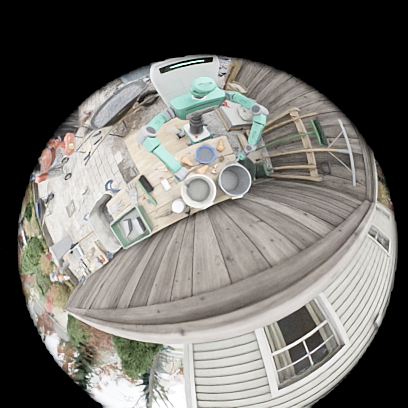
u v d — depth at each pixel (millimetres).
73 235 1592
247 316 201
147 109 641
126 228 954
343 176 300
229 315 220
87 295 772
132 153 1117
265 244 402
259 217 596
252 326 225
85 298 729
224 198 992
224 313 242
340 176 339
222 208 1015
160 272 544
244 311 214
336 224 262
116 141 876
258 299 234
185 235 818
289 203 592
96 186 1231
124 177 1322
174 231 1031
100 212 1259
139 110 601
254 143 514
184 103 281
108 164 1087
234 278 341
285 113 332
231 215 781
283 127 594
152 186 849
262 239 433
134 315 325
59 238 1446
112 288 623
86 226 1588
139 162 1239
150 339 273
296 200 590
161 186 875
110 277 840
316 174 593
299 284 194
